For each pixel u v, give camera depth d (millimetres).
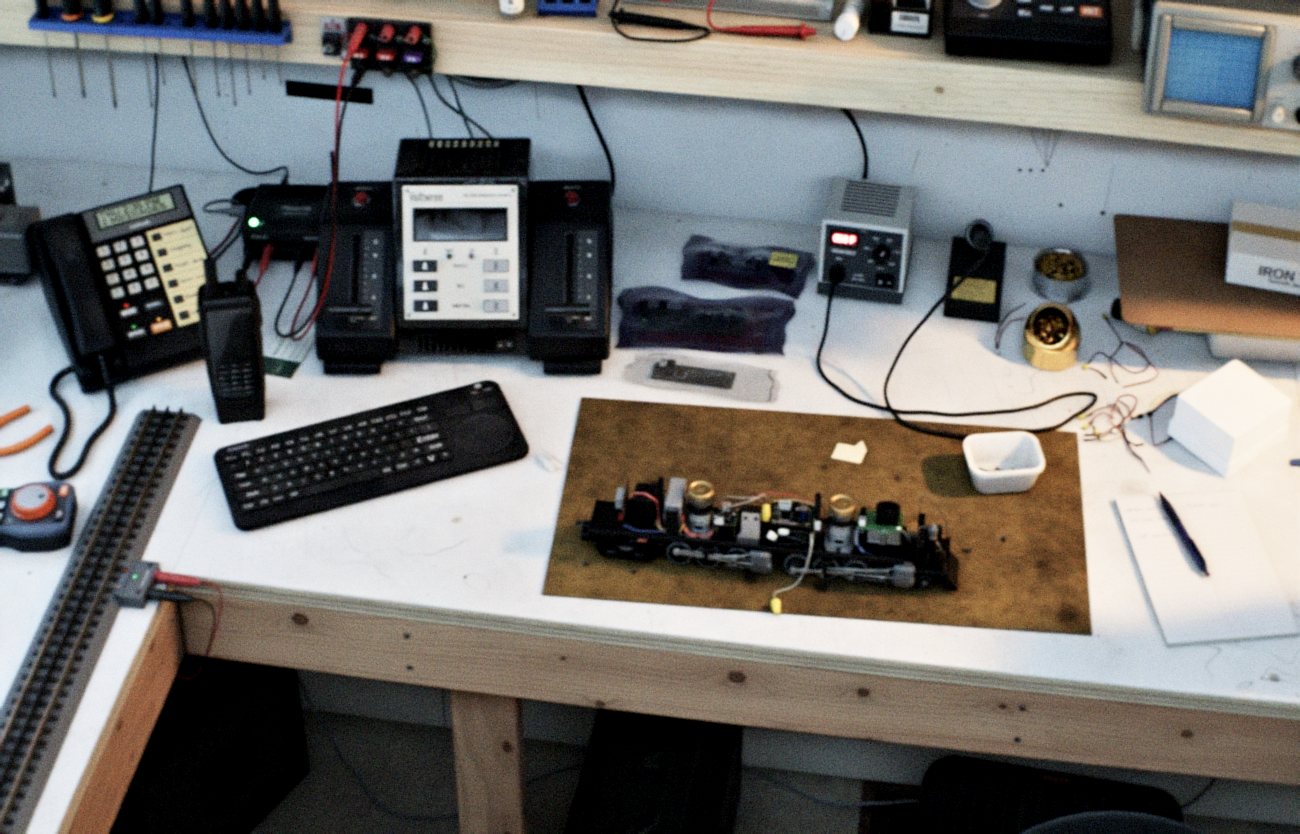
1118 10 2486
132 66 2900
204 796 3151
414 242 2585
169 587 2346
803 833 3318
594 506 2378
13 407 2571
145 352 2603
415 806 3351
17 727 2155
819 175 2837
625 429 2543
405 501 2447
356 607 2336
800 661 2282
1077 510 2440
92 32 2484
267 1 2483
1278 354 2648
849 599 2327
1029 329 2636
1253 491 2472
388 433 2510
